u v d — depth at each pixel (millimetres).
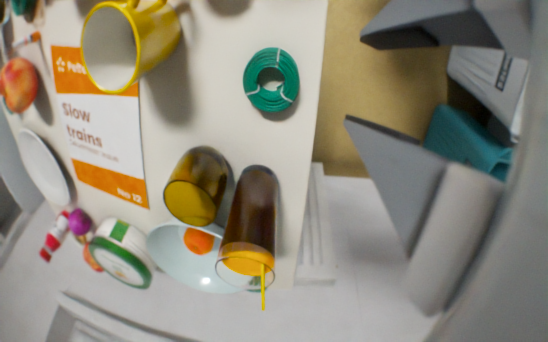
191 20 209
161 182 358
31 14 151
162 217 416
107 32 163
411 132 1067
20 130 286
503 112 499
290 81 229
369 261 789
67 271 629
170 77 250
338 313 648
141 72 167
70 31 191
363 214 963
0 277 456
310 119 281
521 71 383
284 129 291
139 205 394
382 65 881
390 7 54
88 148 313
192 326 594
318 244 740
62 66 217
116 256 393
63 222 425
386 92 955
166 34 183
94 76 158
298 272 655
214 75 250
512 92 442
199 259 476
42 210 832
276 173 335
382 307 653
